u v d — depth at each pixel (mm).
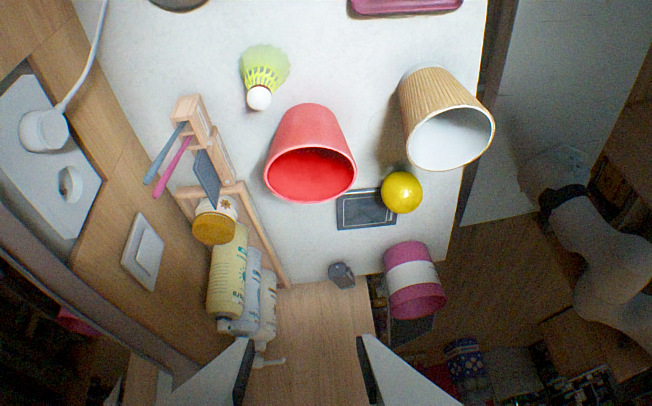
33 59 276
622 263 523
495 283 3141
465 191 905
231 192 517
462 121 444
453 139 441
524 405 4449
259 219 579
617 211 1962
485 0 418
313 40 418
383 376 84
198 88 431
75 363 213
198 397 69
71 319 230
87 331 244
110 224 358
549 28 623
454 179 605
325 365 601
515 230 2554
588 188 1988
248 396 546
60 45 317
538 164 814
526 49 642
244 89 442
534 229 2608
